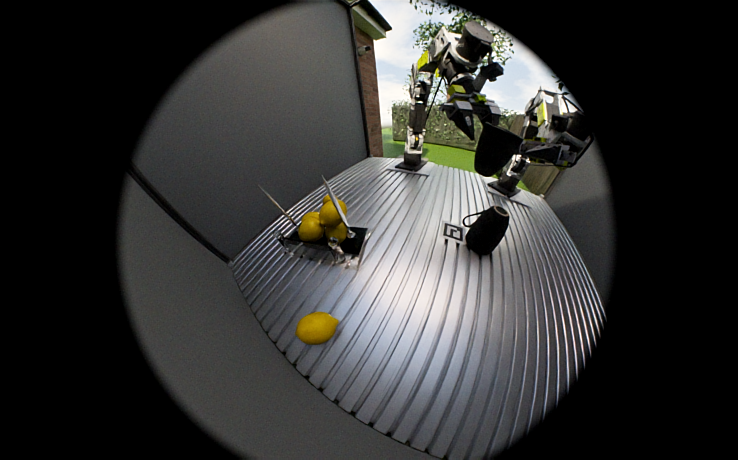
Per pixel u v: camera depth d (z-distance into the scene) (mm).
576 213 196
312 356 171
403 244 310
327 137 524
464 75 131
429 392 119
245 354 107
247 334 147
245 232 373
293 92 293
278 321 213
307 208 475
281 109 299
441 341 167
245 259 339
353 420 99
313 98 365
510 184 389
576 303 107
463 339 160
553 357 78
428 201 415
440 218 367
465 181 531
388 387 134
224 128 195
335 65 334
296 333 164
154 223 89
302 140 431
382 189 497
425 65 196
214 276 196
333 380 145
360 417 105
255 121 256
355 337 200
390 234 335
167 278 74
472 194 429
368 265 283
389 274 276
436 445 62
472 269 239
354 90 495
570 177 213
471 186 473
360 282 259
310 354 174
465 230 313
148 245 63
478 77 116
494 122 169
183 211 181
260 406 57
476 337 156
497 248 260
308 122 410
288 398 88
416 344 177
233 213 317
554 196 314
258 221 407
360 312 219
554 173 1044
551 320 118
